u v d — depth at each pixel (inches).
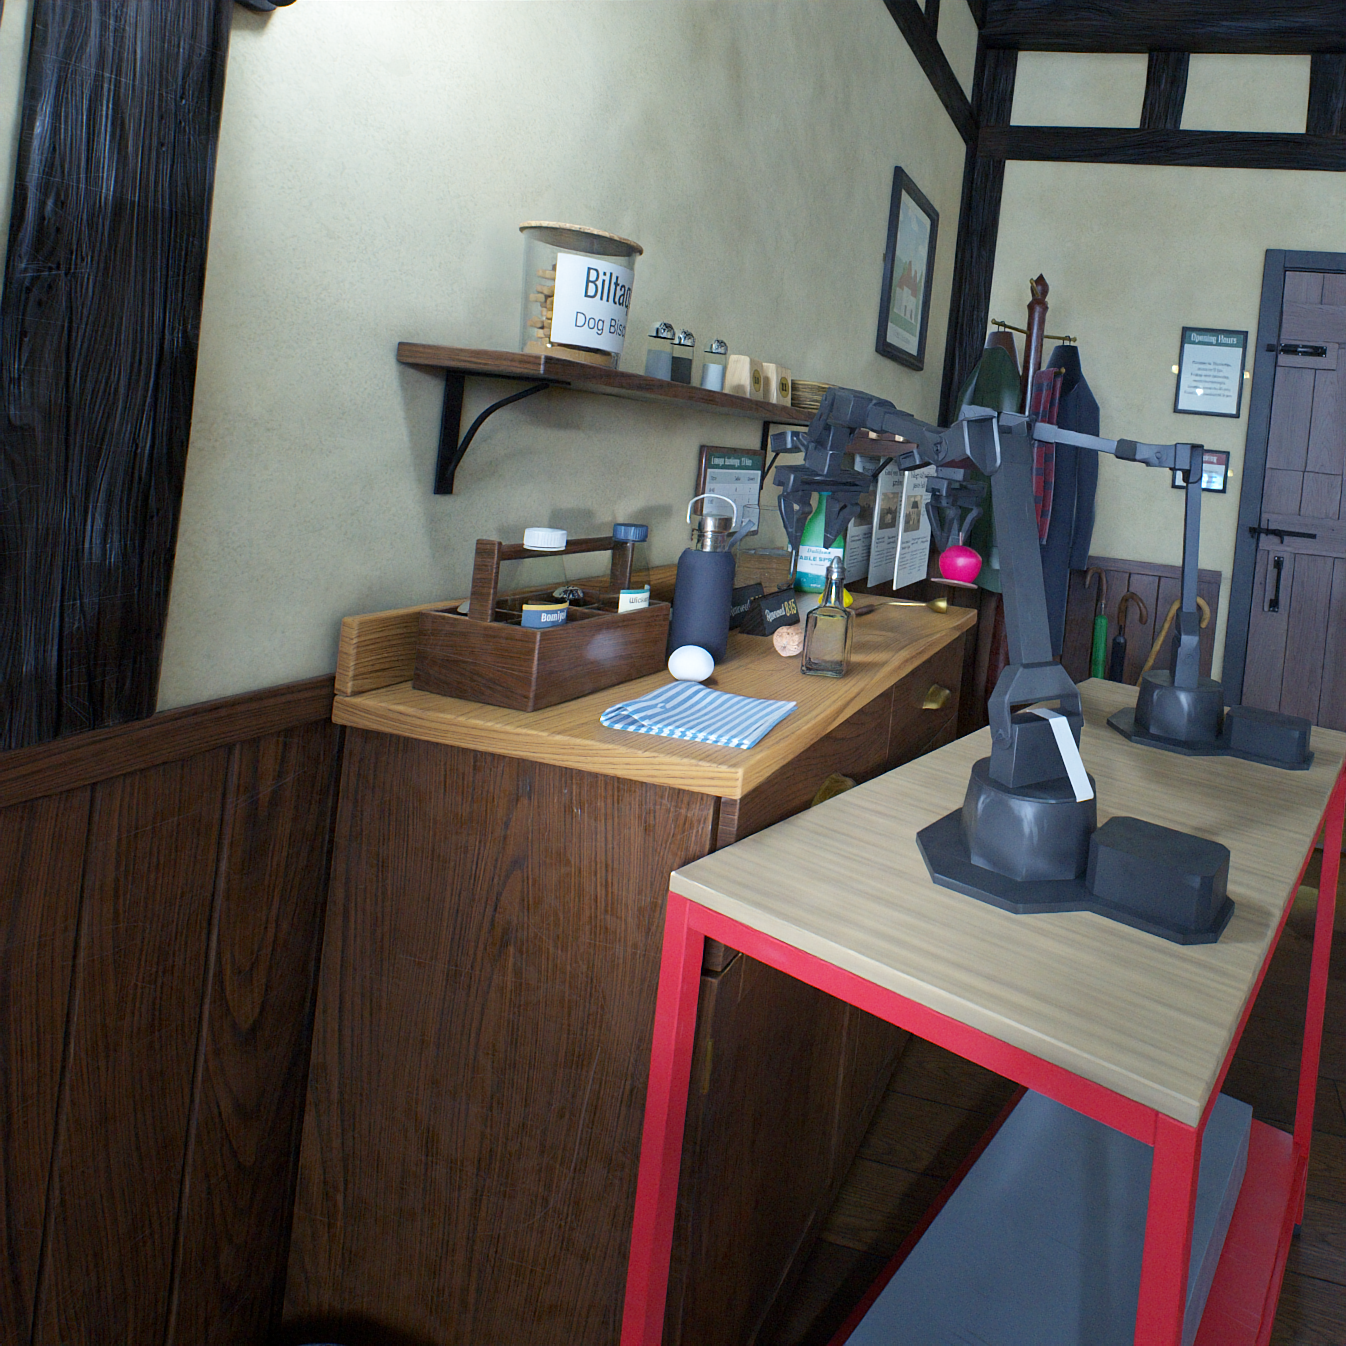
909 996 24.82
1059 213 125.17
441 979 34.23
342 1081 34.96
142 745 28.24
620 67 48.51
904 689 53.70
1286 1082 69.84
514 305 42.58
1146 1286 21.29
